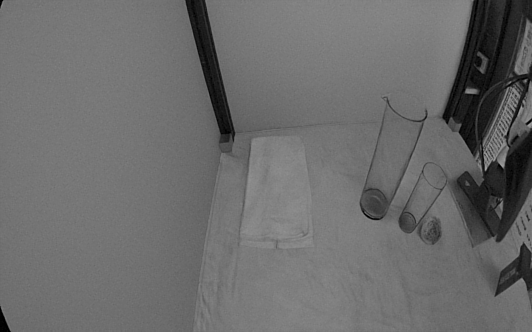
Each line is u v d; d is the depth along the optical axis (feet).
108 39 0.645
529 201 1.353
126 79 0.789
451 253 1.182
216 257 1.498
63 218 0.429
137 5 0.813
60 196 0.427
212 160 1.924
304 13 1.561
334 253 1.411
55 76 0.400
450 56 1.625
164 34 1.107
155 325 0.808
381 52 1.726
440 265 1.159
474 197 1.322
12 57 0.212
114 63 0.700
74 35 0.459
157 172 1.037
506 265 0.900
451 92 1.884
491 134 2.294
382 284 1.204
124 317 0.619
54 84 0.400
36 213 0.322
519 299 0.653
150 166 0.976
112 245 0.647
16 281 0.195
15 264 0.207
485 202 1.185
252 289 1.326
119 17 0.695
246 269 1.421
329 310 1.173
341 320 1.118
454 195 1.443
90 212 0.557
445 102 1.995
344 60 1.811
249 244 1.515
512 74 1.585
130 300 0.683
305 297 1.251
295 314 1.190
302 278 1.335
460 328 0.823
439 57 1.659
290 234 1.523
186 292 1.185
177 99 1.297
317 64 1.851
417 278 1.159
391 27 1.561
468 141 3.104
